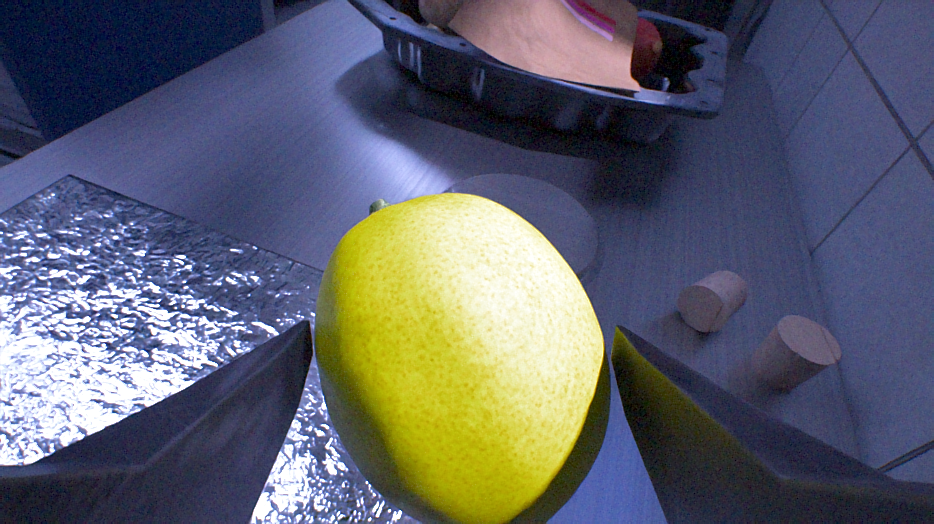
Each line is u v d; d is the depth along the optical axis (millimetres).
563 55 451
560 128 474
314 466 230
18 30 1055
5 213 316
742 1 786
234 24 1663
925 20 372
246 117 429
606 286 340
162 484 73
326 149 411
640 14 575
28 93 1124
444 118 472
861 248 352
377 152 418
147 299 284
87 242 308
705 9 1300
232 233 329
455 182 402
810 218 436
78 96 1227
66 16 1140
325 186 377
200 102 437
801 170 485
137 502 68
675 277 355
